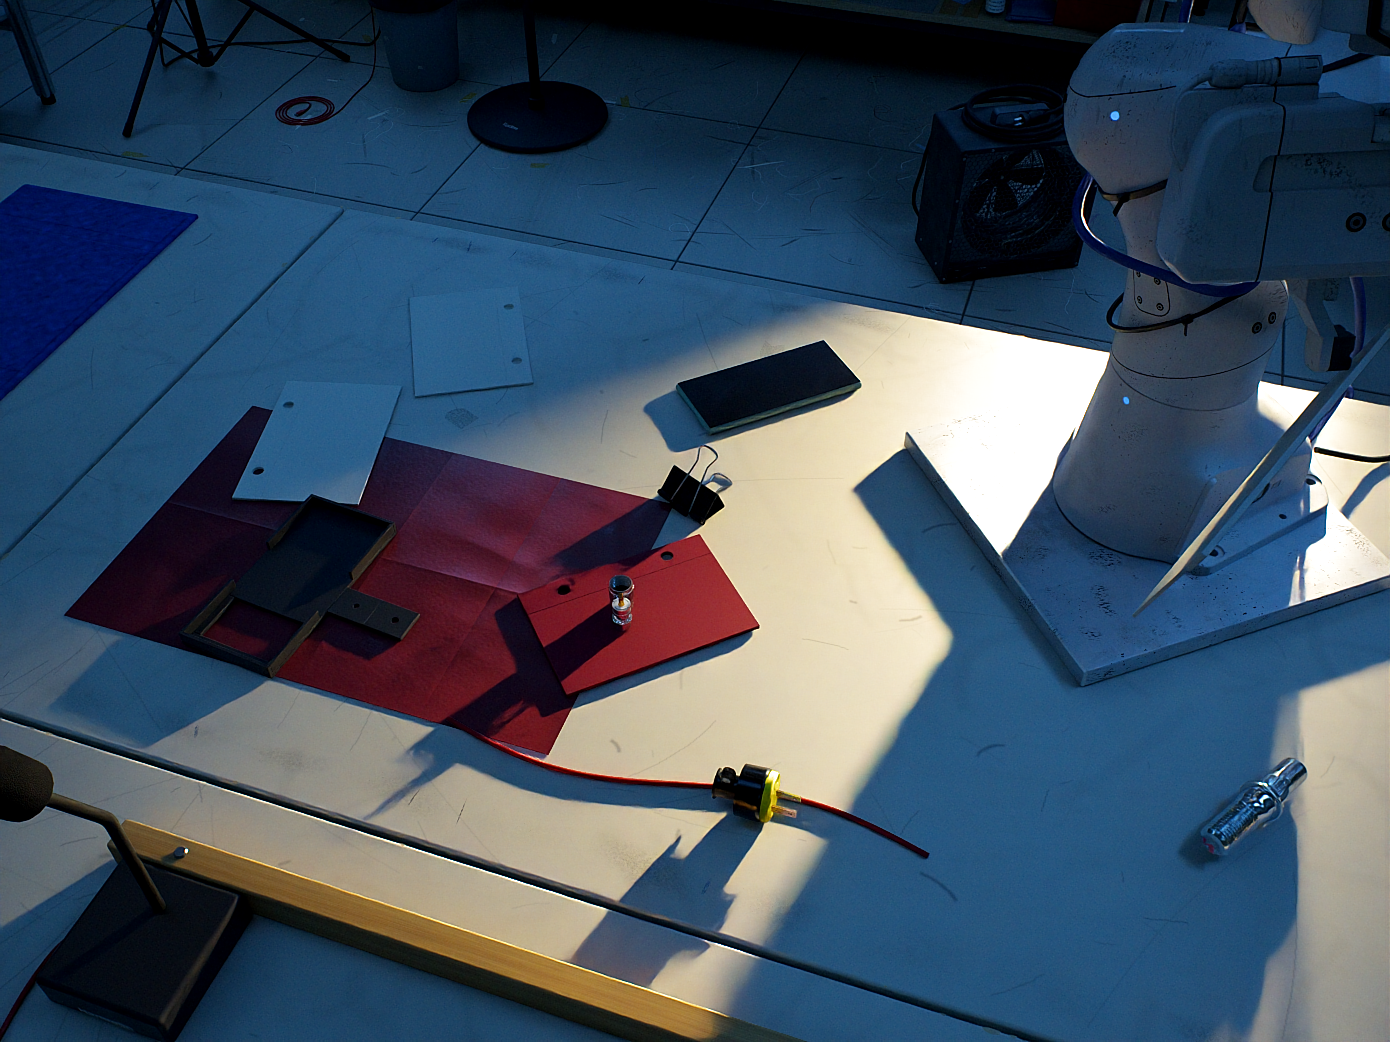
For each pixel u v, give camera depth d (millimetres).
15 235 1404
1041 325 2559
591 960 816
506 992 789
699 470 1139
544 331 1285
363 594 1029
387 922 802
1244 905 841
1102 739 934
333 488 1118
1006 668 981
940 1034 782
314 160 3026
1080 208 934
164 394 1225
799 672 979
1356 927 830
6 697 965
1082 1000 796
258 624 1014
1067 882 853
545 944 824
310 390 1213
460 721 947
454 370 1236
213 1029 785
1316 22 843
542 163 3010
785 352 1245
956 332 1281
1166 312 910
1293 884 852
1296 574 1023
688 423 1184
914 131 3114
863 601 1029
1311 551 1041
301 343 1272
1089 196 2591
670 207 2876
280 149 3063
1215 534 556
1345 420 1184
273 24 3550
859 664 984
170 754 928
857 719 948
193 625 1000
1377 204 548
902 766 918
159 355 1259
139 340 1277
